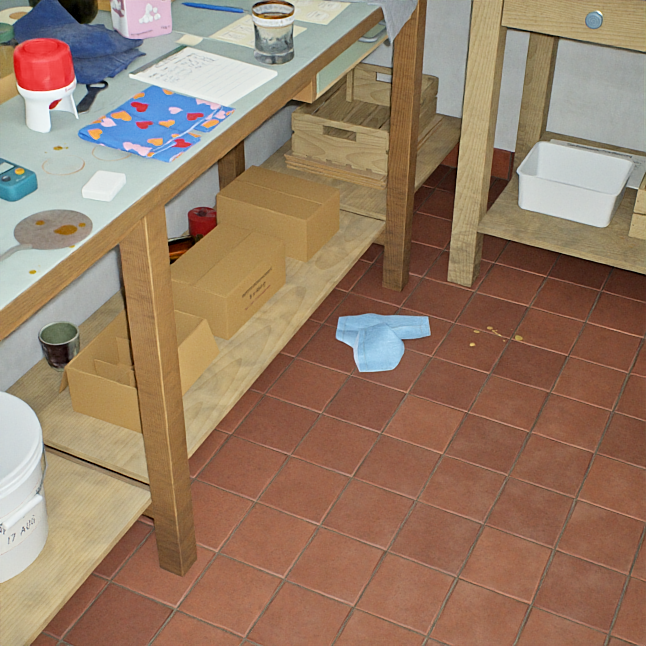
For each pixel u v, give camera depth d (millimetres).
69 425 2195
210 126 1717
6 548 1829
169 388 1862
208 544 2207
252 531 2236
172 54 1935
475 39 2544
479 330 2797
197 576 2141
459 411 2539
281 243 2522
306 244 2645
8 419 1855
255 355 2381
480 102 2627
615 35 2391
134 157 1642
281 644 2013
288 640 2020
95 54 1856
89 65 1859
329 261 2682
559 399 2576
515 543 2215
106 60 1874
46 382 2303
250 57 1947
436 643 2017
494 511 2285
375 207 2893
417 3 2445
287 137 3388
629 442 2458
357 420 2512
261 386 2607
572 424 2506
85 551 1930
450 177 3435
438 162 3108
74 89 1698
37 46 1685
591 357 2705
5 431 1831
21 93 1675
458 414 2530
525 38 3149
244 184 2742
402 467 2388
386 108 3277
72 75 1682
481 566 2165
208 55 1935
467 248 2878
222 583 2127
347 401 2566
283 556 2183
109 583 2129
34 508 1855
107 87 1839
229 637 2025
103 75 1847
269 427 2490
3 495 1753
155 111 1747
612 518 2271
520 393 2593
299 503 2300
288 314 2504
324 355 2704
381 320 2796
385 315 2841
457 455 2420
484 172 2740
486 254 3079
